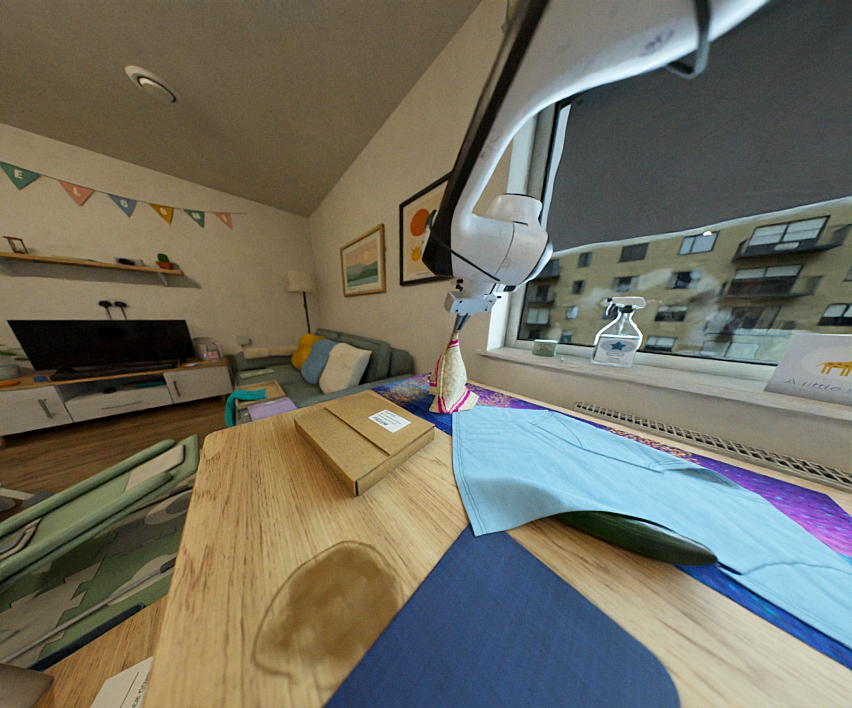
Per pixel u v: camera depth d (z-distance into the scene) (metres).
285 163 1.428
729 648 0.156
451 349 0.527
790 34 0.423
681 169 0.547
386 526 0.241
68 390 1.315
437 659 0.148
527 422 0.479
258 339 2.196
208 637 0.157
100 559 0.667
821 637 0.162
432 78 0.853
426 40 0.771
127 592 0.590
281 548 0.216
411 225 1.079
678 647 0.156
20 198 1.236
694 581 0.196
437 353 1.121
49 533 0.571
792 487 0.309
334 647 0.153
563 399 0.701
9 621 0.532
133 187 1.487
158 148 1.318
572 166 0.708
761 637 0.162
